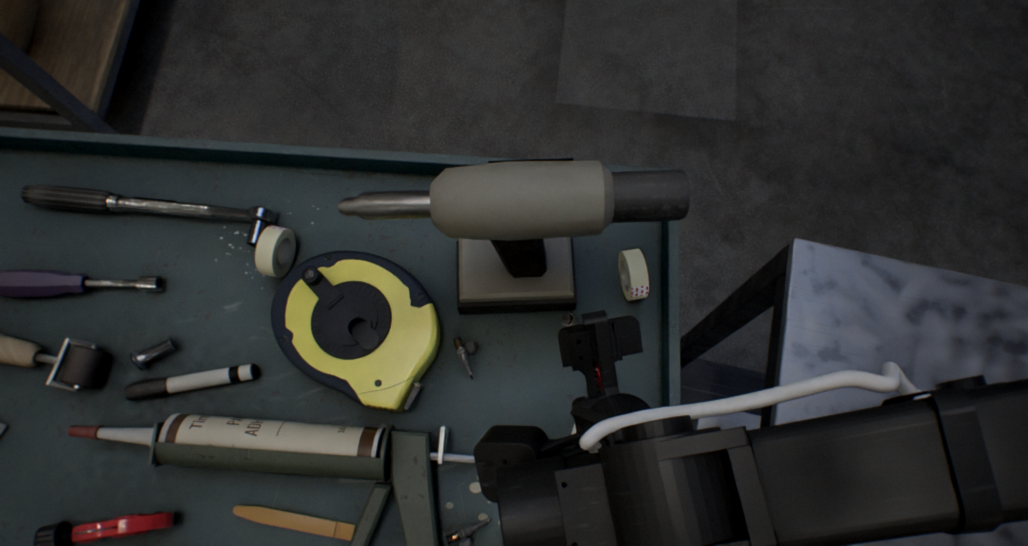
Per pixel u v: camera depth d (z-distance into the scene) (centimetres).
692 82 175.4
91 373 65.5
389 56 178.0
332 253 67.9
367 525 60.5
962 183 165.9
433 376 67.9
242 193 74.5
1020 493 23.6
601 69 176.7
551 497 33.6
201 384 66.1
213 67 176.8
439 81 175.5
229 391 67.4
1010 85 175.0
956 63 177.2
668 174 49.3
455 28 180.8
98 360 66.0
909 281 68.4
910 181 166.1
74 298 70.6
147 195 74.4
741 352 152.2
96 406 66.9
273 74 176.1
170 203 71.7
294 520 63.1
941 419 24.6
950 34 180.2
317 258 67.7
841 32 180.4
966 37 179.9
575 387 67.5
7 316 69.9
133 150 74.0
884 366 31.2
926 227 162.1
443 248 72.4
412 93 174.3
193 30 180.6
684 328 154.1
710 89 174.7
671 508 26.7
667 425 28.9
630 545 27.6
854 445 25.7
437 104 173.2
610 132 170.6
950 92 174.4
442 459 61.9
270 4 183.4
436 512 62.1
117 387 67.5
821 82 175.4
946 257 159.6
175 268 71.6
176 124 171.3
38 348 66.9
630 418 34.9
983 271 158.5
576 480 33.0
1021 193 165.0
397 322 65.5
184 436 60.6
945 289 68.1
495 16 182.1
